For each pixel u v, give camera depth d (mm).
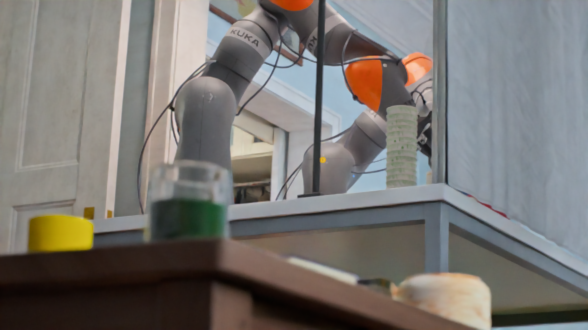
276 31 3655
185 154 3461
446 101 2749
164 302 1136
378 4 7411
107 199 3820
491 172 2894
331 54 3583
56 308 1224
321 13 3003
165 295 1137
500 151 2957
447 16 2789
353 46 3587
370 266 3431
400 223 2753
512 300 3880
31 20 4169
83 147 3912
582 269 3432
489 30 2997
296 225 2872
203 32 4177
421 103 3908
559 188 3315
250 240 3167
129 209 3978
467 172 2782
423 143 3542
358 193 2797
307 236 3096
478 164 2854
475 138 2845
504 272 3449
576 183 3422
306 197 2876
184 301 1125
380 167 7374
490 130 2916
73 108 3985
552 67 3364
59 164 3951
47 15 4147
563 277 3321
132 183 3997
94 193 3845
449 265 3380
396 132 3265
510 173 3015
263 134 6932
